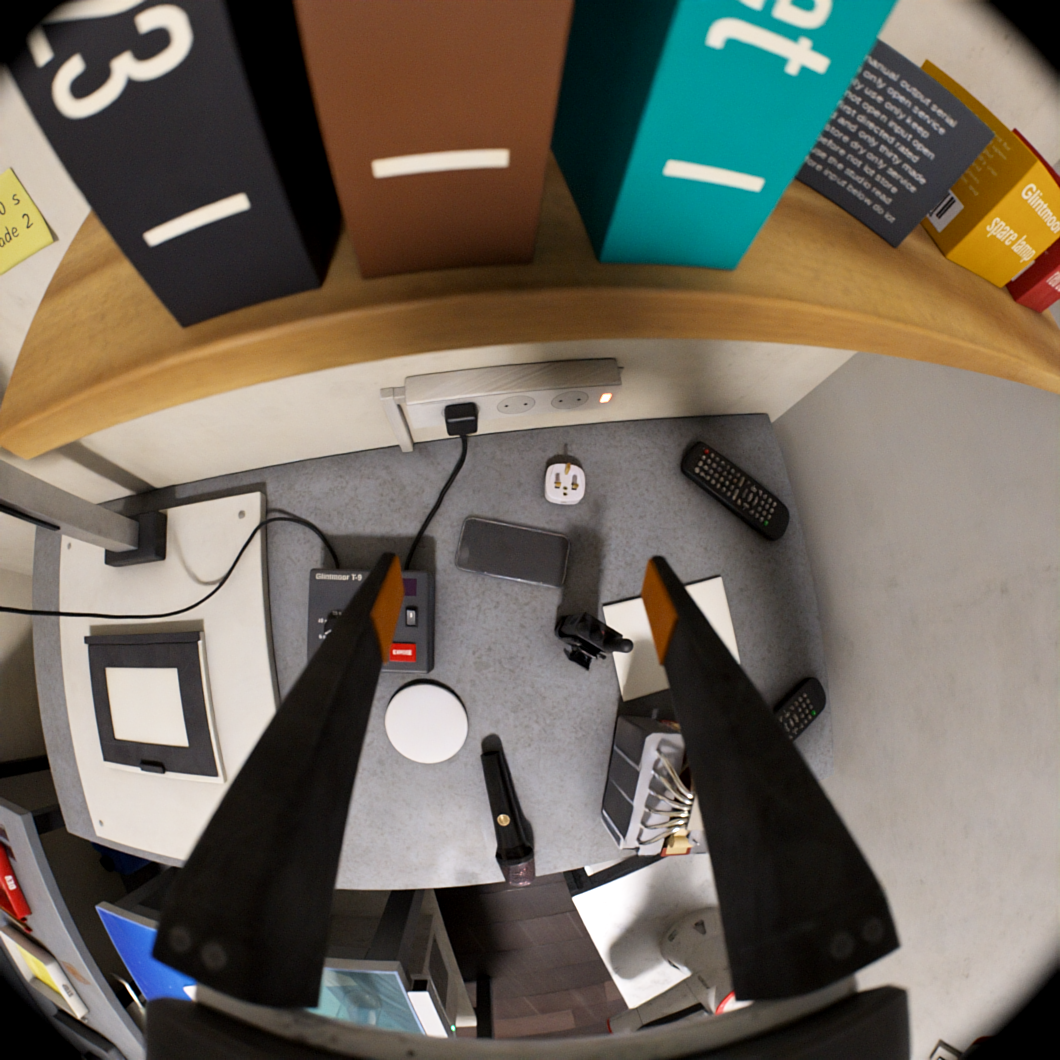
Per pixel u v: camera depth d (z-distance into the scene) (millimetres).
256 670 491
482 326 96
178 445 458
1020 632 263
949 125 55
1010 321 127
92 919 515
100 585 485
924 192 86
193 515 530
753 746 70
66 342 77
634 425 641
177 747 435
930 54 76
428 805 491
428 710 512
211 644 491
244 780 59
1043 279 108
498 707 532
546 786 511
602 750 528
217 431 457
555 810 503
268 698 484
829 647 618
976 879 222
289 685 512
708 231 82
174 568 509
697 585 586
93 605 476
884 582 494
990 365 124
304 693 80
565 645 558
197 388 91
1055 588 219
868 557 525
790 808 57
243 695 481
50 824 358
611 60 54
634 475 622
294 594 541
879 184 96
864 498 524
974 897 210
